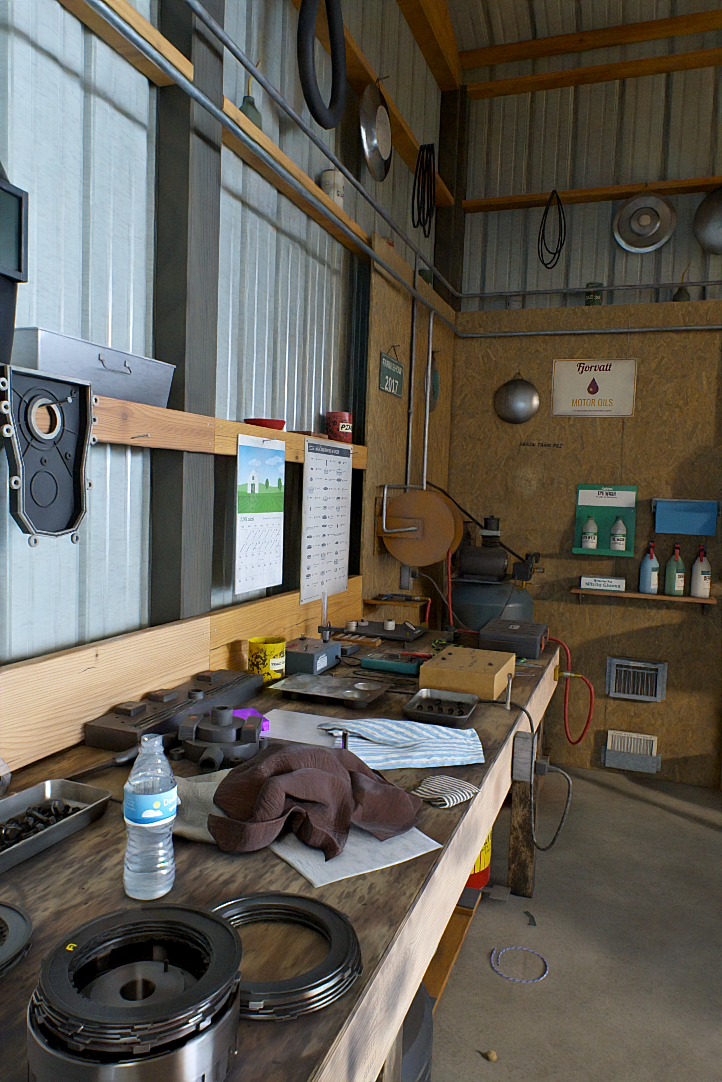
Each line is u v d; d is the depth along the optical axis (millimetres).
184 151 1821
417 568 3758
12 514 1289
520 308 4122
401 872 1058
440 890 1137
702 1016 2145
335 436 2812
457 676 1970
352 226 2794
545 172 4097
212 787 1189
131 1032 584
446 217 4156
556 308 3984
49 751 1433
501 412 4087
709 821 3456
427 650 2540
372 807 1211
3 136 1431
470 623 3615
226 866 1056
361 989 808
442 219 4164
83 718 1517
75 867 1038
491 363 4116
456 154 4135
